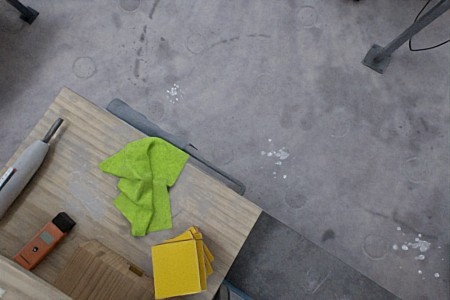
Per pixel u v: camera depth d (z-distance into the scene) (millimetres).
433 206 1632
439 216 1625
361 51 1750
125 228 782
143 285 691
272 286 989
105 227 782
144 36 1768
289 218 1624
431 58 1741
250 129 1691
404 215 1626
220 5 1792
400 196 1639
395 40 1539
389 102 1709
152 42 1763
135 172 763
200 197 791
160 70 1740
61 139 814
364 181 1650
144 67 1743
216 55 1751
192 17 1783
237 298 913
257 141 1682
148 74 1737
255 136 1686
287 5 1790
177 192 793
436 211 1628
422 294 1575
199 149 1677
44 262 772
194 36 1766
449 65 1734
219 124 1696
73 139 814
